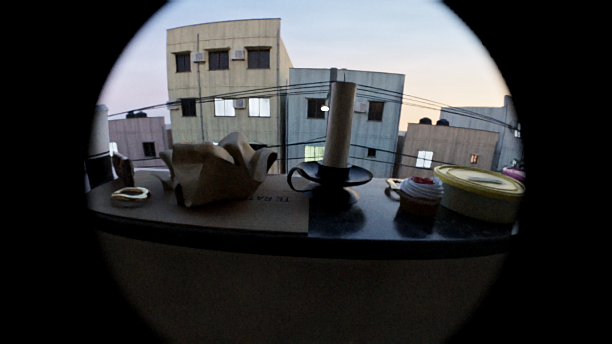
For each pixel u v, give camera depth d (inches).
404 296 10.55
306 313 11.19
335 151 12.14
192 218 9.45
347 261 9.88
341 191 12.68
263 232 8.84
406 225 9.82
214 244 8.97
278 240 8.73
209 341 12.82
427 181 10.81
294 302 10.93
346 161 12.57
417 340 11.96
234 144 14.32
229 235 8.78
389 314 11.04
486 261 9.71
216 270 10.47
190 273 10.67
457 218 10.50
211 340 12.75
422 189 10.39
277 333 11.95
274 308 11.17
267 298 10.93
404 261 9.78
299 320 11.42
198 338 12.82
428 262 9.76
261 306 11.17
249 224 9.21
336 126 11.78
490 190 9.39
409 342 12.02
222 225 9.01
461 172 13.25
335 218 10.37
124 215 9.12
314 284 10.44
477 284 10.27
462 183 10.49
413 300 10.64
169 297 11.52
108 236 10.35
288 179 10.22
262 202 11.60
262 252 8.97
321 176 12.68
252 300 11.05
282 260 10.02
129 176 11.83
